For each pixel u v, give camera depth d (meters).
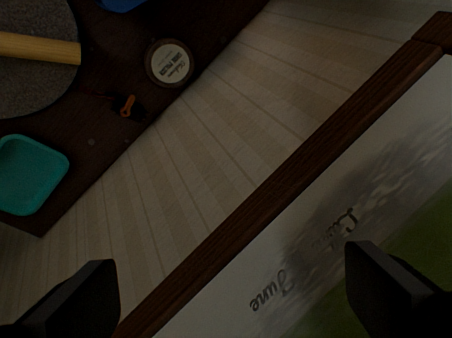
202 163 0.413
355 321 0.200
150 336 0.289
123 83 0.520
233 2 0.527
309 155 0.282
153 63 0.499
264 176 0.333
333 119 0.288
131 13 0.478
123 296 0.365
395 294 0.074
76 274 0.093
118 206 0.485
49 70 0.461
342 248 0.230
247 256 0.276
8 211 0.522
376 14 0.366
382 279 0.080
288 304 0.231
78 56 0.411
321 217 0.253
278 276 0.248
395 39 0.327
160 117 0.567
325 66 0.370
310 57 0.397
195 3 0.505
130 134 0.564
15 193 0.531
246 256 0.277
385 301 0.080
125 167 0.543
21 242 0.643
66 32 0.447
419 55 0.268
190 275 0.289
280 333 0.224
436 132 0.233
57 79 0.470
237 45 0.537
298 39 0.435
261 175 0.337
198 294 0.286
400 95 0.269
